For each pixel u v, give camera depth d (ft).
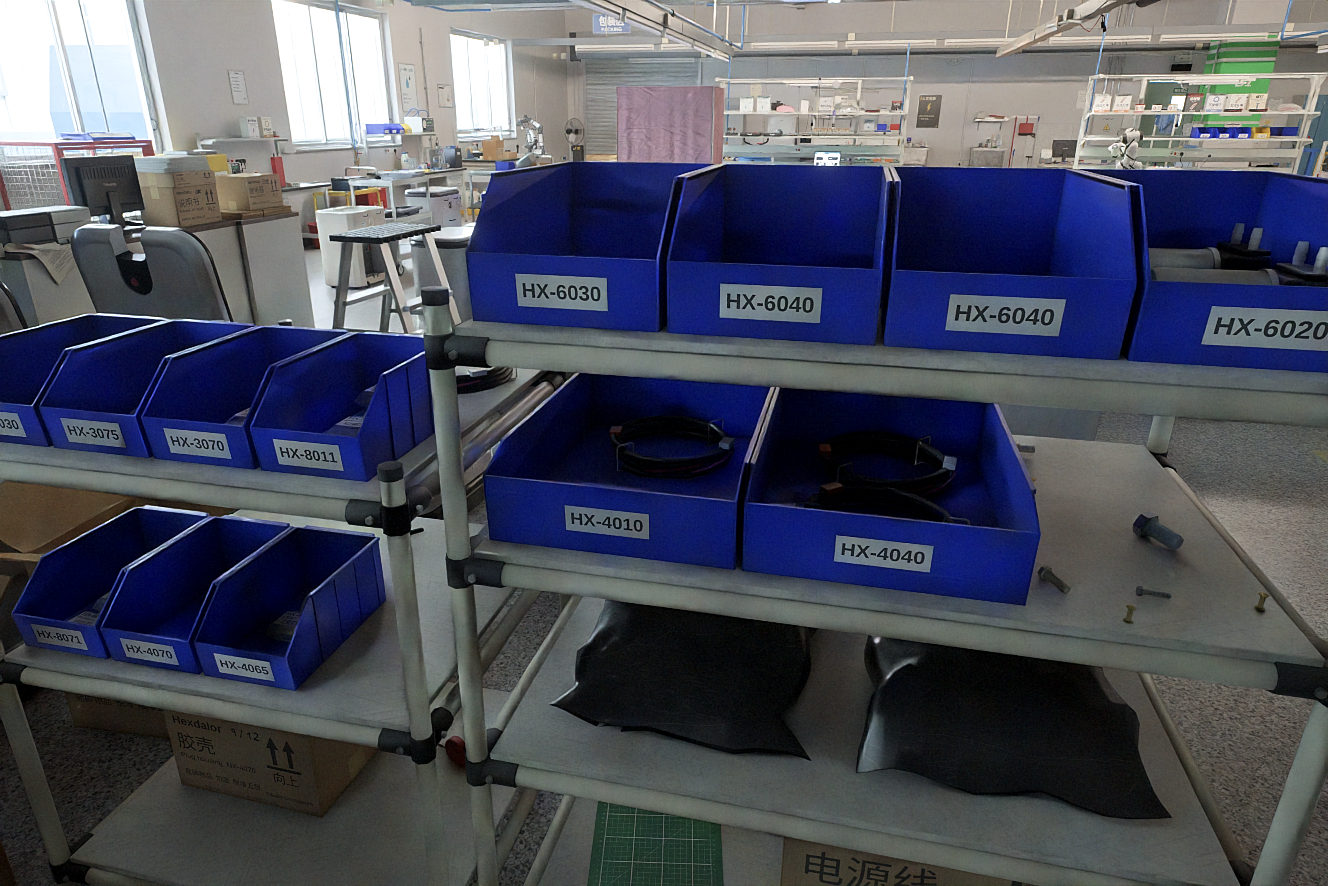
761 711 3.635
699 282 2.743
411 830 4.774
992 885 3.740
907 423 4.131
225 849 4.653
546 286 2.874
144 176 14.189
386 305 14.494
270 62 29.613
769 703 3.651
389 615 4.465
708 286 2.742
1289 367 2.441
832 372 2.622
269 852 4.633
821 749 3.626
